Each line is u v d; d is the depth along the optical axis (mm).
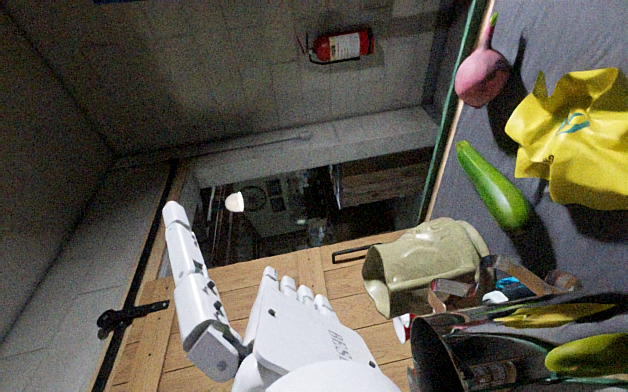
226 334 124
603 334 224
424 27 1926
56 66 1726
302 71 1978
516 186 423
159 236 1556
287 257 1356
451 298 495
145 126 2045
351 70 2034
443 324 242
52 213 1572
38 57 1664
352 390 79
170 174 1877
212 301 127
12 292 1331
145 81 1852
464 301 495
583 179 286
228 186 8895
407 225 3331
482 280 485
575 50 317
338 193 2572
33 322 1311
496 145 452
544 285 319
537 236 400
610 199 280
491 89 392
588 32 303
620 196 266
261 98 2056
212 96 1988
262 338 117
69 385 1121
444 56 2045
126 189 1895
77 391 1104
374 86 2146
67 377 1140
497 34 419
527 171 378
